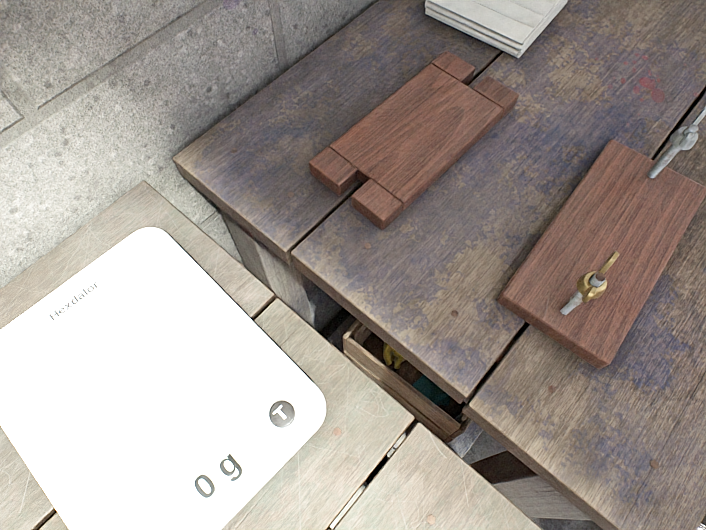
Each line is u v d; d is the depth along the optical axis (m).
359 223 0.423
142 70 0.389
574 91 0.491
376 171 0.425
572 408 0.352
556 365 0.366
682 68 0.505
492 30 0.509
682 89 0.492
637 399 0.354
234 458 0.320
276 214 0.428
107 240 0.417
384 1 0.557
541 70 0.505
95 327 0.361
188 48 0.410
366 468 0.334
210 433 0.327
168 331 0.360
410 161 0.429
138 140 0.428
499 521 0.319
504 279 0.398
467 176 0.444
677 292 0.392
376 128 0.447
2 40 0.300
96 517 0.305
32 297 0.394
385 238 0.416
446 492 0.327
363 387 0.359
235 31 0.438
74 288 0.376
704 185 0.439
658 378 0.361
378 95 0.491
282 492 0.328
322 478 0.331
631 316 0.363
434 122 0.449
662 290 0.393
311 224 0.423
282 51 0.501
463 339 0.375
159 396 0.338
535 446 0.340
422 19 0.543
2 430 0.347
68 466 0.318
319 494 0.327
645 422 0.347
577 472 0.332
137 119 0.414
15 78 0.319
